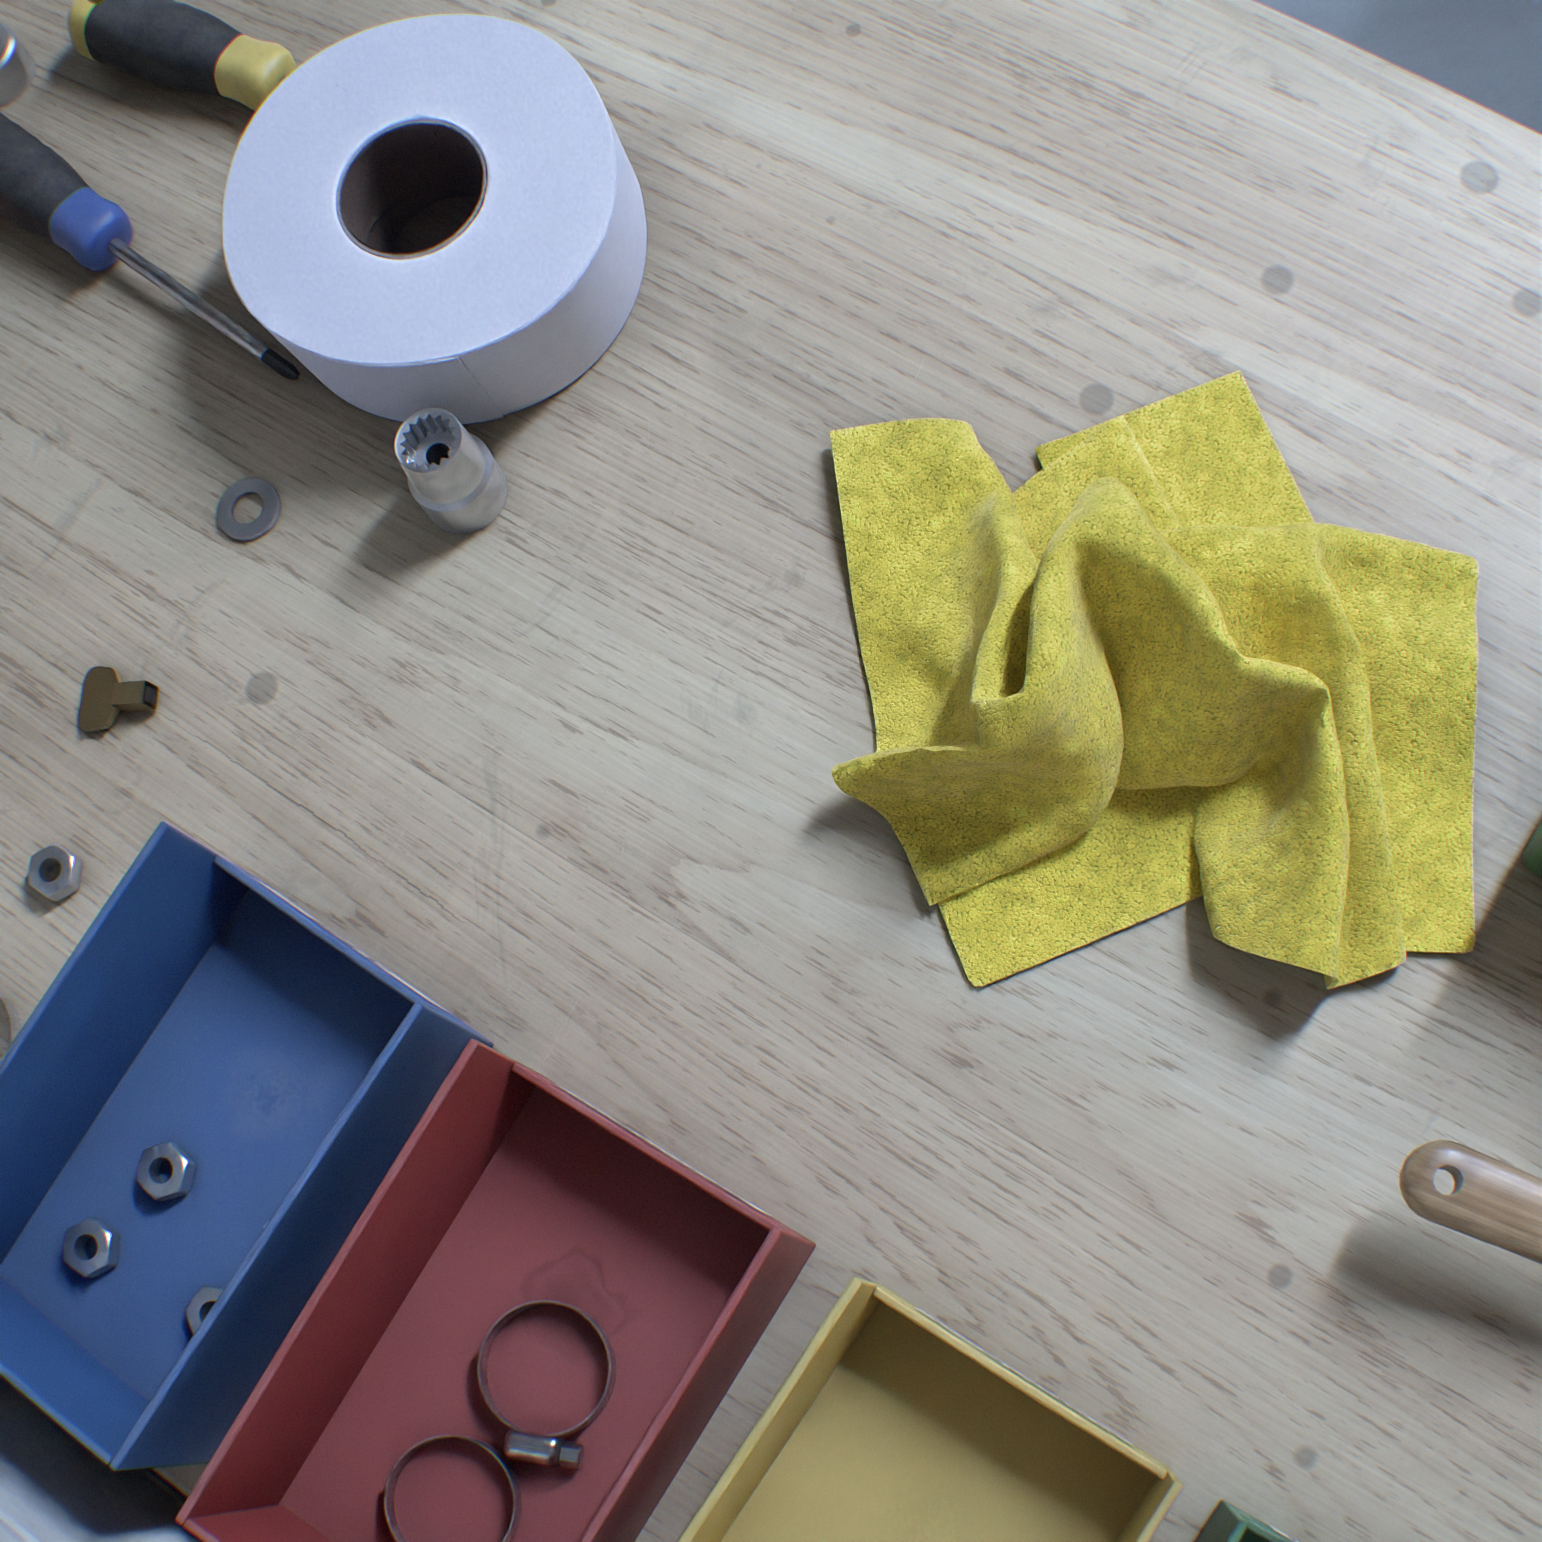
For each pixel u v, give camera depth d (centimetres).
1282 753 62.4
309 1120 64.4
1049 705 59.2
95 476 72.8
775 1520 59.0
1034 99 72.1
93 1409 57.8
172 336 74.1
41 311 75.4
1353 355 67.6
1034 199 70.9
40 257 76.1
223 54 74.8
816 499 68.6
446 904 66.2
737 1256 61.5
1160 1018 62.2
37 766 69.7
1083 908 63.3
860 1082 62.8
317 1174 57.0
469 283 66.1
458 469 66.5
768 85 73.7
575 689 67.8
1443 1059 60.6
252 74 74.3
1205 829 63.0
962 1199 61.4
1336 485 66.3
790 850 65.2
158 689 69.6
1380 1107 60.5
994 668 61.0
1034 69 72.5
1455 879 61.9
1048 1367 59.6
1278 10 175.2
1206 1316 59.4
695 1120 63.2
